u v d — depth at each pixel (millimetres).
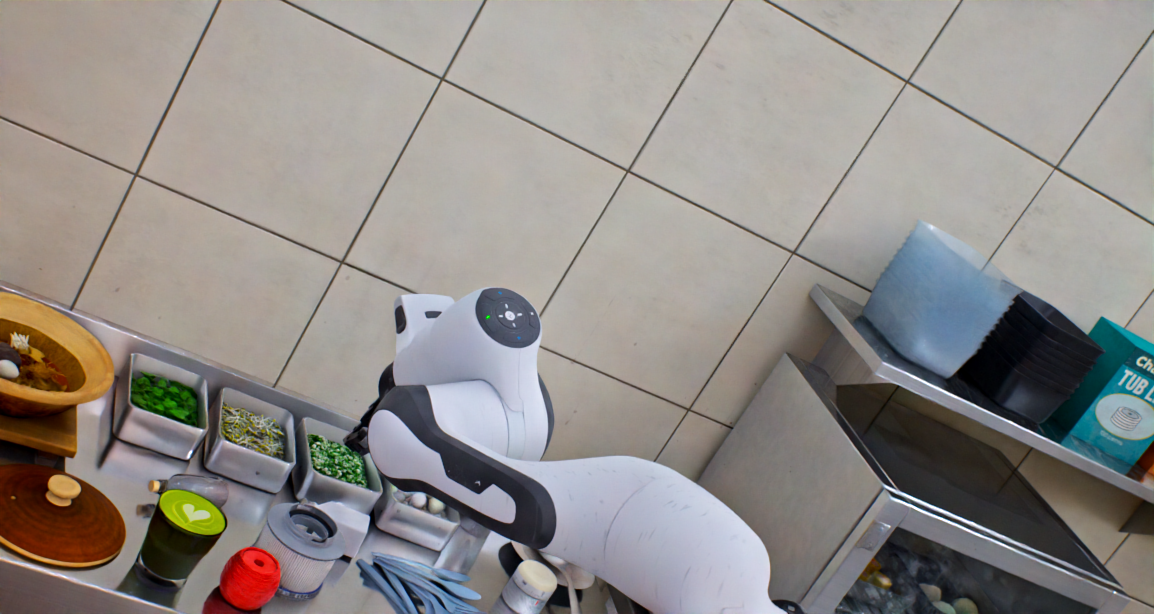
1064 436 2140
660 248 2082
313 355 2048
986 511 1979
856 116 2047
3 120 1807
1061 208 2192
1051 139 2131
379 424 1301
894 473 1905
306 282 1993
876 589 1972
